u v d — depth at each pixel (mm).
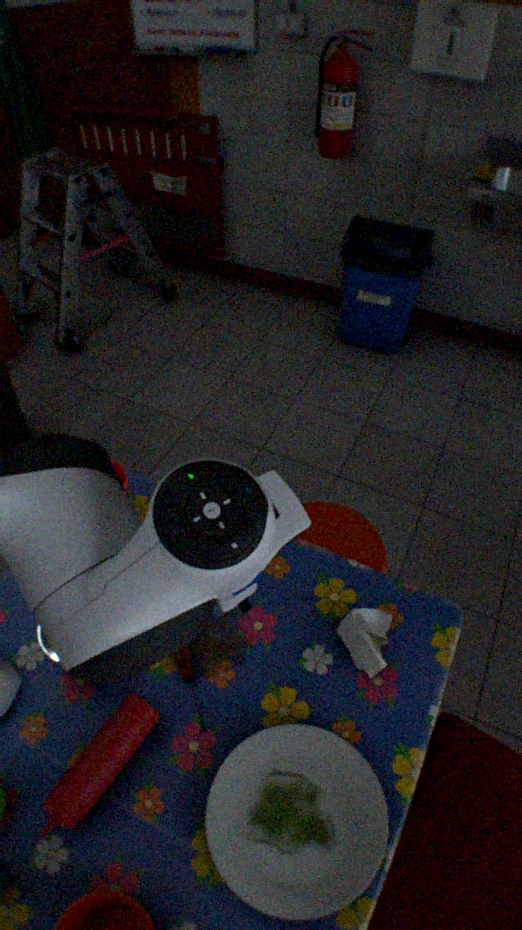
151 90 2323
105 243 2744
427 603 785
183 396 2234
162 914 524
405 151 2038
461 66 1630
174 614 319
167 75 2238
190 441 2052
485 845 804
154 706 686
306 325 2589
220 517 300
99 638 304
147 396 2235
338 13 1775
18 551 324
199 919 522
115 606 303
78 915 499
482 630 1518
